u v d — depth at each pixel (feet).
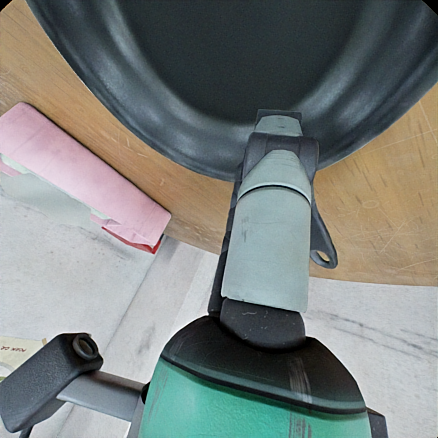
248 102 0.475
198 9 0.361
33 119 0.843
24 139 0.823
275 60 0.384
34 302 3.927
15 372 0.224
